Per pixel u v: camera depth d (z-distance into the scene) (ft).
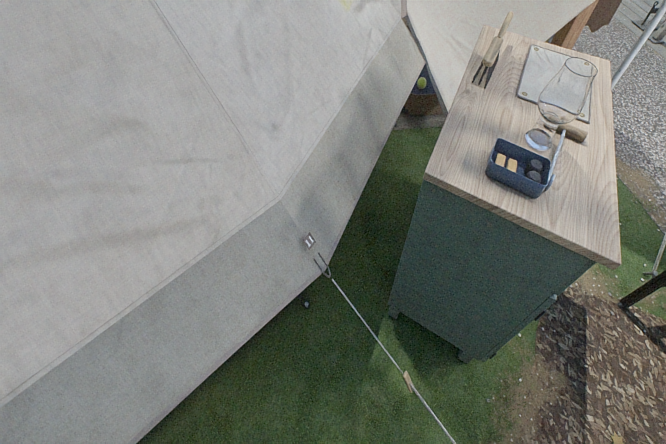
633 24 9.291
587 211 2.202
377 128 4.206
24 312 2.136
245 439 3.587
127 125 2.486
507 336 3.178
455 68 5.499
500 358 4.119
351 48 4.147
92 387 2.284
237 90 2.953
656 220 5.388
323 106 3.612
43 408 2.153
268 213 2.953
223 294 2.734
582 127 2.698
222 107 2.809
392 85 4.615
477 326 3.337
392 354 4.123
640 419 3.780
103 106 2.422
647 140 6.507
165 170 2.586
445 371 4.021
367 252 4.941
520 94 2.918
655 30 9.125
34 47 2.275
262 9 3.381
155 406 2.474
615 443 3.630
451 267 2.971
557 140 2.600
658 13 4.406
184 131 2.667
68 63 2.358
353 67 4.089
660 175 5.972
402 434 3.644
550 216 2.171
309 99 3.503
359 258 4.882
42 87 2.284
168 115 2.617
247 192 2.872
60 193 2.275
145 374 2.444
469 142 2.562
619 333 4.330
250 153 2.903
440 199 2.525
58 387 2.193
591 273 4.810
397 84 4.701
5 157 2.169
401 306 3.961
